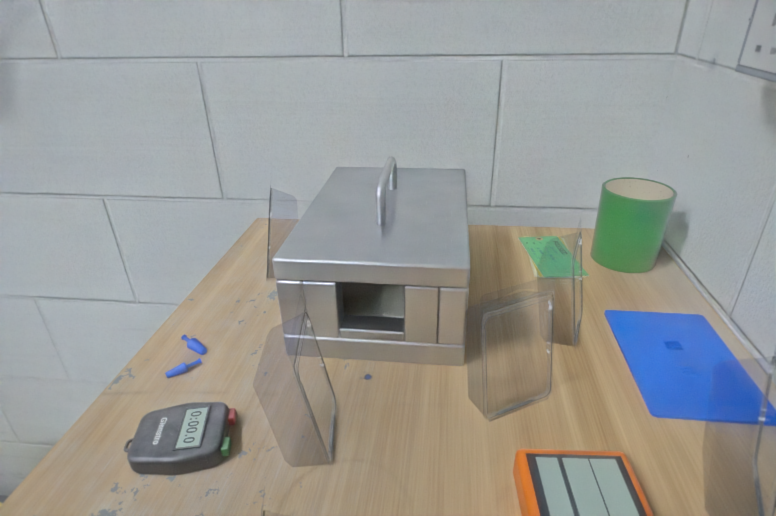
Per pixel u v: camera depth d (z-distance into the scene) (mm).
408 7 663
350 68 709
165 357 472
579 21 646
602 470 320
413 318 431
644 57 657
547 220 784
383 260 413
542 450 337
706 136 567
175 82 750
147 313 979
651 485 340
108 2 706
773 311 440
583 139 717
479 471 353
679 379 428
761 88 470
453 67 692
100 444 381
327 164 783
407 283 415
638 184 615
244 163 800
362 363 459
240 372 451
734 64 517
